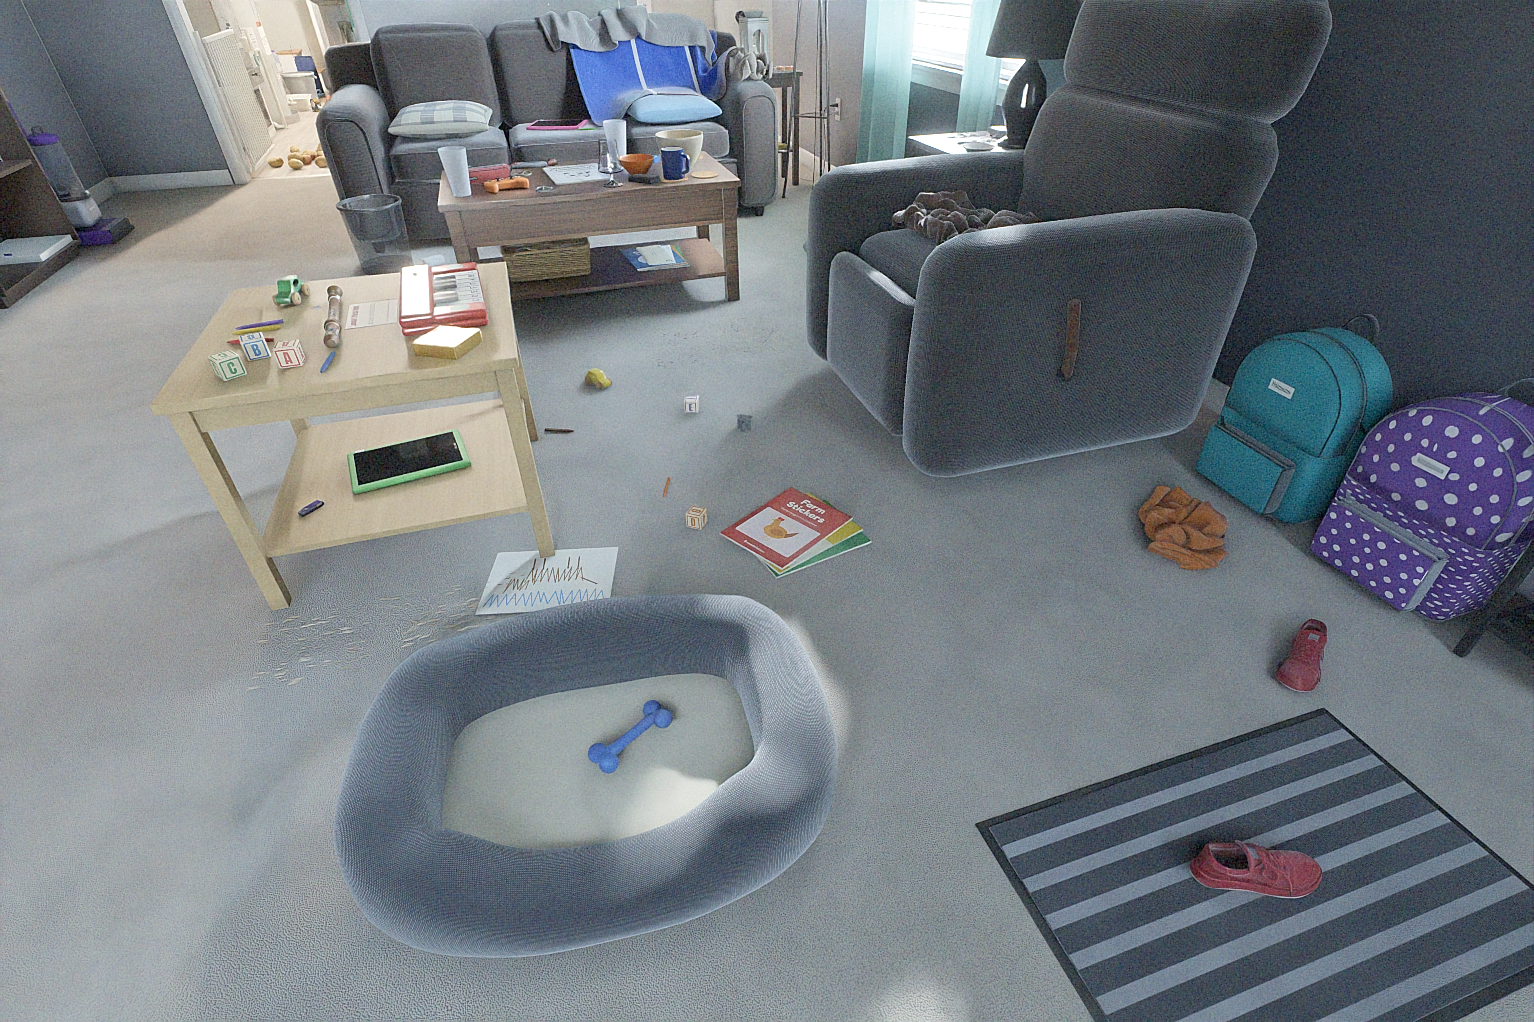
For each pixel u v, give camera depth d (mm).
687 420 2311
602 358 2678
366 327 1621
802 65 4888
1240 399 1892
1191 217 1749
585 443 2207
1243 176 1740
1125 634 1563
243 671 1511
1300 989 1020
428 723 1214
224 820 1249
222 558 1799
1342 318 1908
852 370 2188
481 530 1875
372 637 1582
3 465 2145
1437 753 1325
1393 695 1429
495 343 1545
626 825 1171
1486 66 1544
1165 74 1840
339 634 1590
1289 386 1754
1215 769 1293
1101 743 1348
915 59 3636
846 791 1276
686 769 1248
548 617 1357
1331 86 1832
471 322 1596
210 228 4044
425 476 1808
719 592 1681
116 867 1187
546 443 2210
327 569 1761
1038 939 1082
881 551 1790
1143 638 1553
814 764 1125
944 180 2236
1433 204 1675
